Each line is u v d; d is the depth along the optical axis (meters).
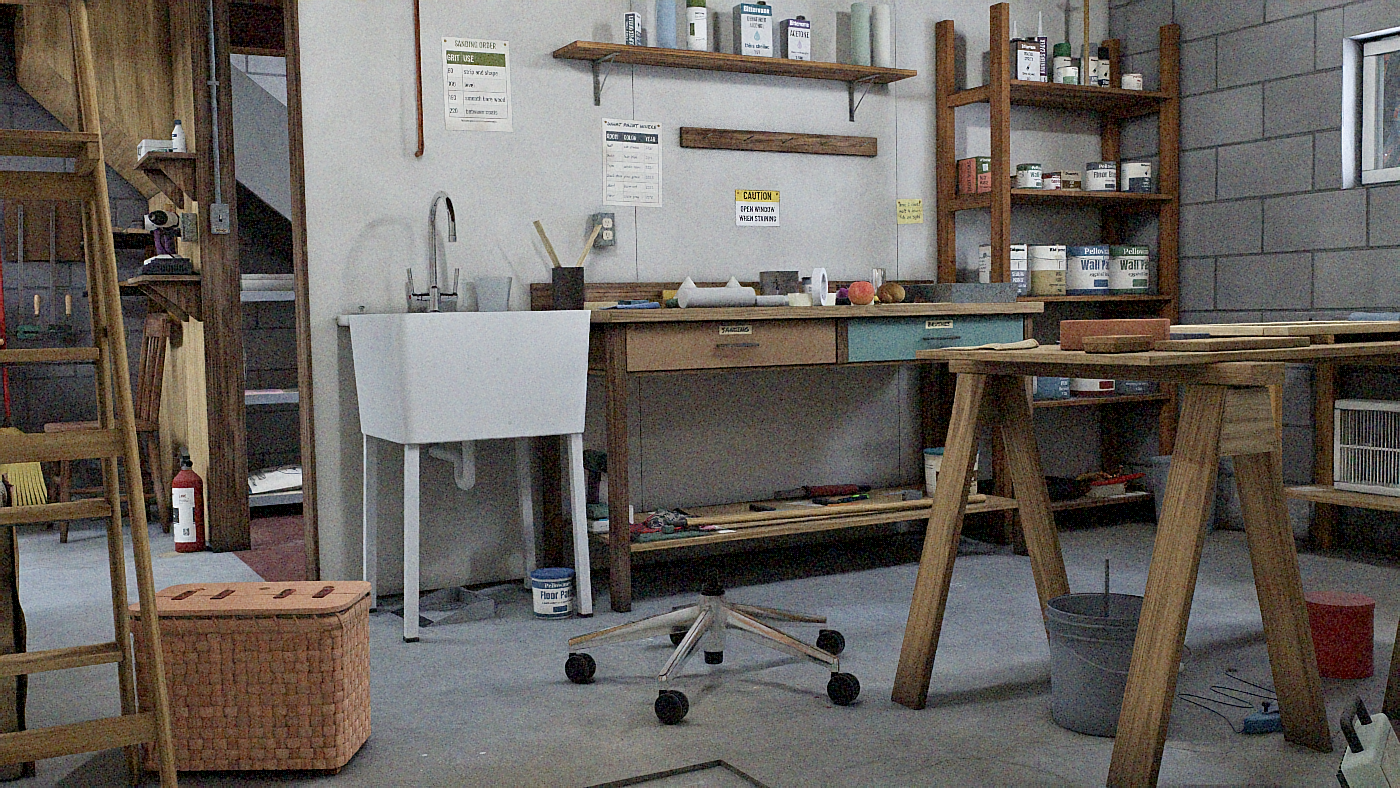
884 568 4.333
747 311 3.881
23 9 5.015
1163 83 5.044
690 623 3.047
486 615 3.736
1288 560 2.408
